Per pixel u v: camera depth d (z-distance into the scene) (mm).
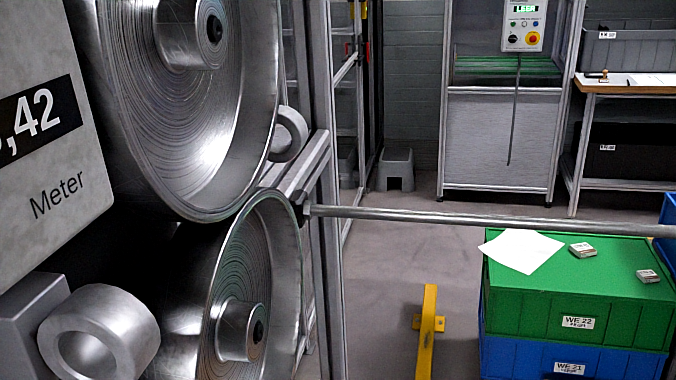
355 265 2980
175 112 223
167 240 287
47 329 160
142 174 167
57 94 132
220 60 225
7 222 120
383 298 2702
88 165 146
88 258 224
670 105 3529
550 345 1862
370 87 3957
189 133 236
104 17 143
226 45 230
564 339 1849
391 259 3017
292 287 358
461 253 3038
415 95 3861
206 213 210
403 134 4014
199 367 211
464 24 3575
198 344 210
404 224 3364
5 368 167
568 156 3693
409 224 3361
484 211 3467
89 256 224
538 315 1828
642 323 1757
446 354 2329
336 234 758
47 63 129
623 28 3320
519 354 1919
